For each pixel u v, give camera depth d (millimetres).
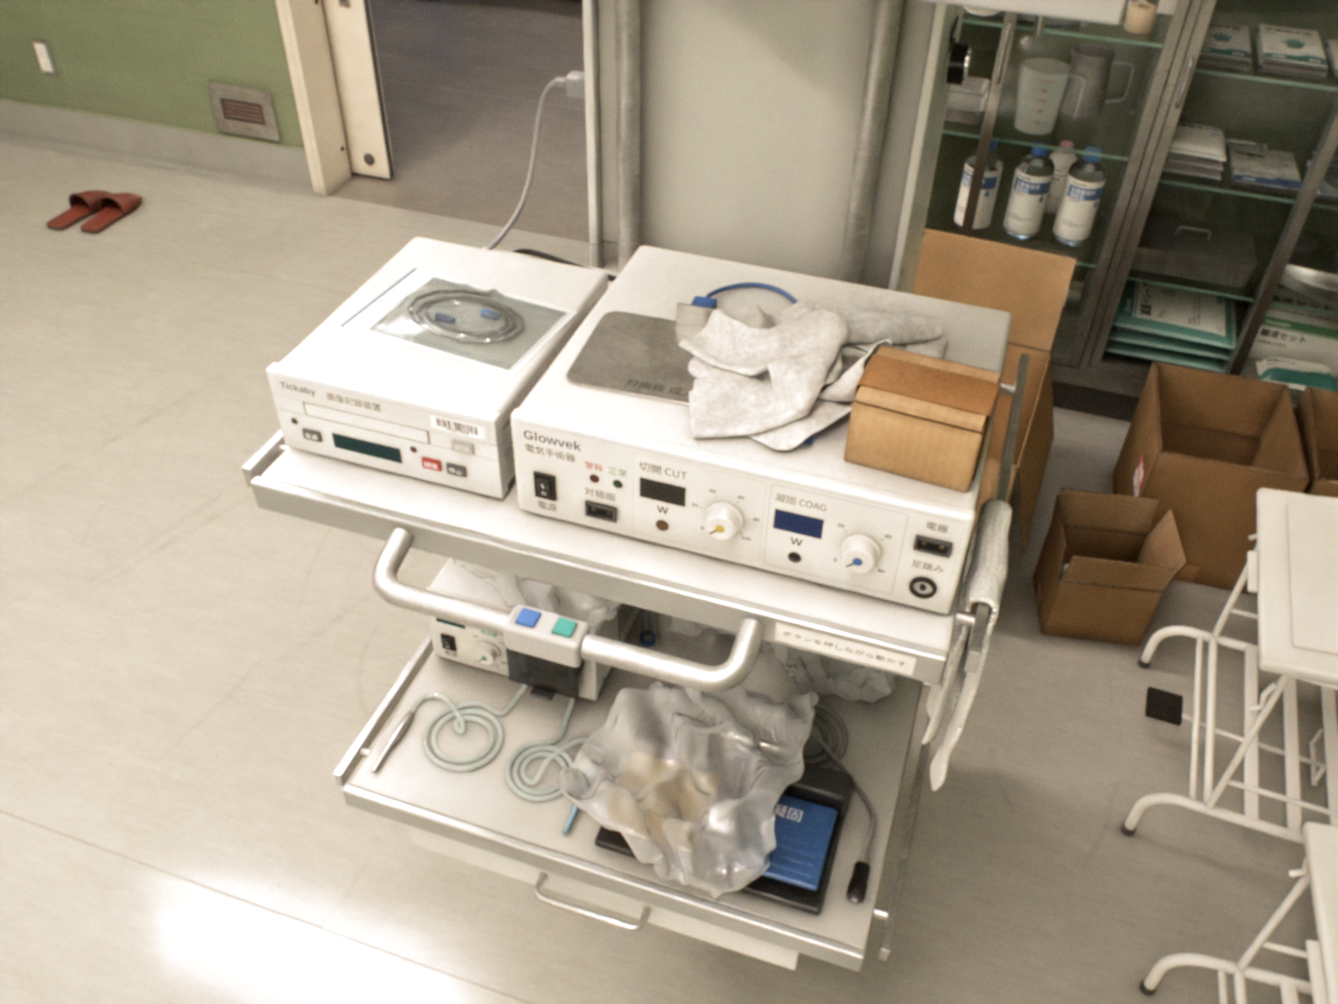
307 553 2540
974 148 3078
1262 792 1845
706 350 1032
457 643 1531
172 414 2928
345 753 2126
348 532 2595
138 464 2769
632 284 1140
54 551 2528
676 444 939
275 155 3870
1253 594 2497
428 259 1212
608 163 1352
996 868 1967
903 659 929
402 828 2005
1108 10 580
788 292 1134
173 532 2584
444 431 1019
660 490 963
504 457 1032
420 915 1879
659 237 1394
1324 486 2280
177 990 1773
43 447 2813
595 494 993
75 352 3139
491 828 1369
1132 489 2526
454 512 1046
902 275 1335
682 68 1248
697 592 968
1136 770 2130
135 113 3958
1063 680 2297
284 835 1989
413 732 1477
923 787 2093
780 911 1293
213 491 2697
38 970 1791
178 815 2015
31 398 2970
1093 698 2263
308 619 2386
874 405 880
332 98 3803
